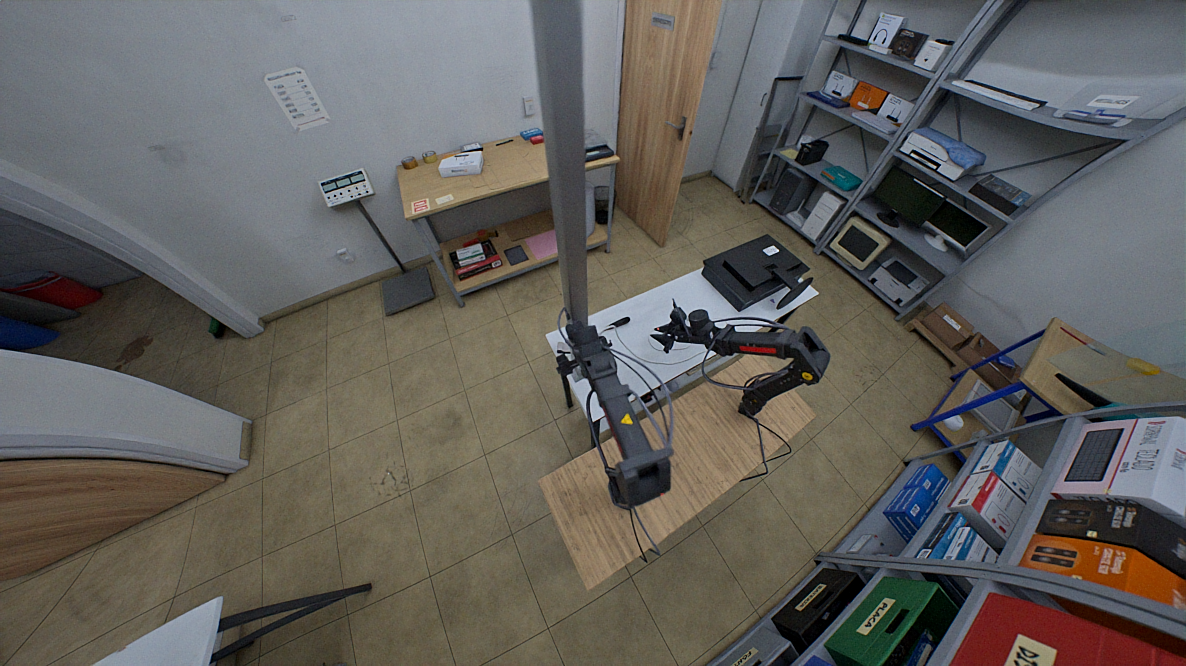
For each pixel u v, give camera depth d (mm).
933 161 1707
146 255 1352
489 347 2050
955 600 809
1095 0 1182
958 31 1510
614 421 542
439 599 1239
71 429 902
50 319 2022
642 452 503
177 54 1034
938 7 1537
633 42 1894
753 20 2248
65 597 1131
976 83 1454
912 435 1709
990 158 1617
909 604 751
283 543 1302
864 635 759
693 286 1343
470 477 1569
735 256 1293
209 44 1058
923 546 946
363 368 1925
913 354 2070
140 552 1214
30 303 1927
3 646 1070
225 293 1806
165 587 1144
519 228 2546
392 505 1463
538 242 2452
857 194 2184
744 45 2397
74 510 1063
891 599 815
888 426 1749
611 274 2477
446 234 2438
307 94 1371
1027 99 1313
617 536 783
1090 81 1235
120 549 1219
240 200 1518
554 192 502
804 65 2359
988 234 1768
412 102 1665
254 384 1812
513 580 1304
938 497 1315
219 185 1410
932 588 745
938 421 1567
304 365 1918
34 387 879
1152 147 1186
